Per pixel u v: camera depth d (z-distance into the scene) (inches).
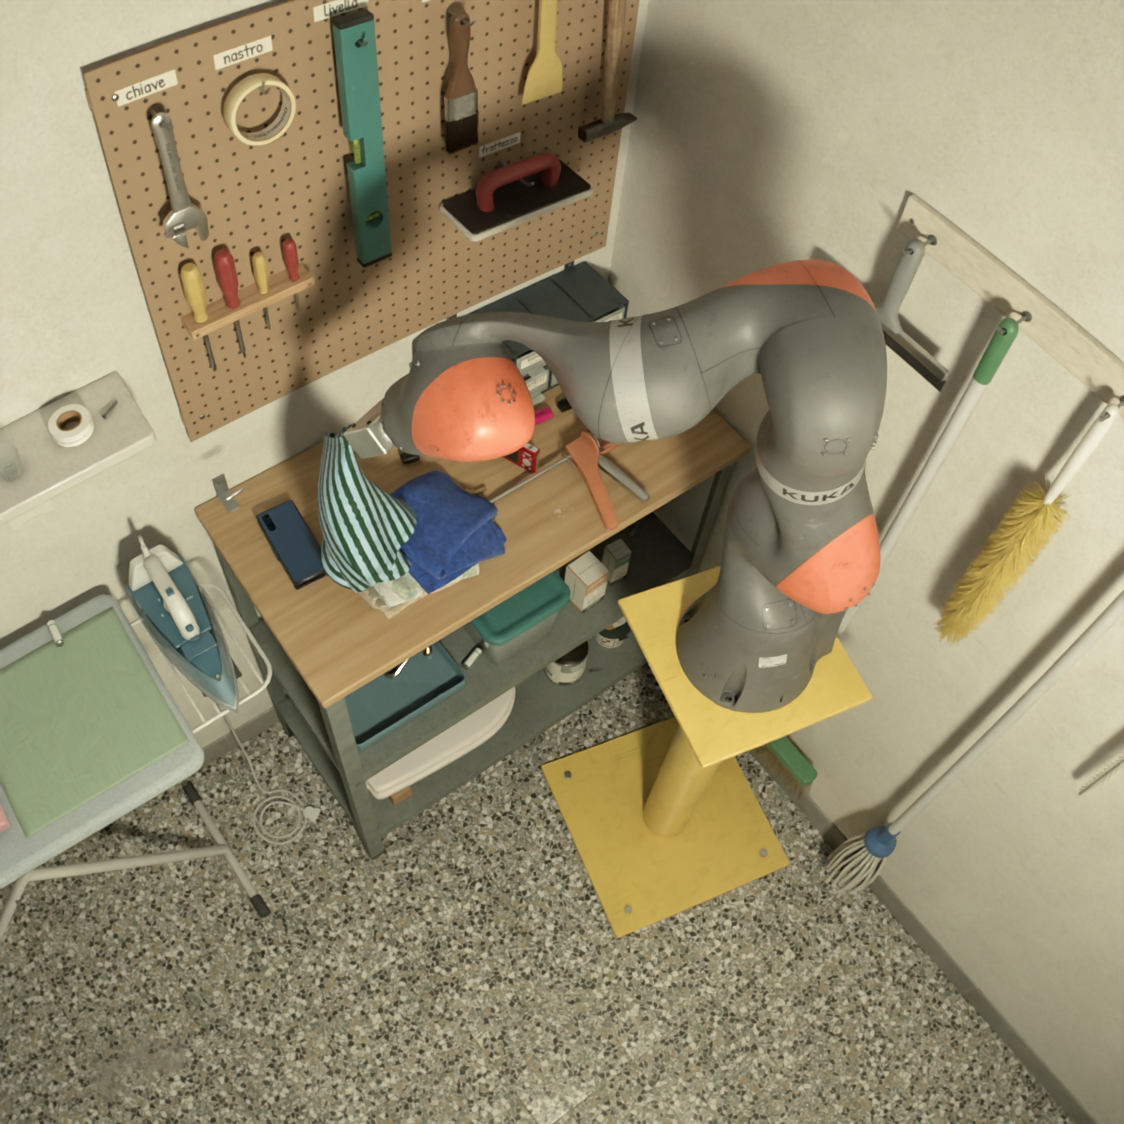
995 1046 87.45
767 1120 83.22
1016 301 50.63
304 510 70.77
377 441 49.99
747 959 91.15
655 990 89.12
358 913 90.95
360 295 64.73
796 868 96.24
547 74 58.38
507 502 72.37
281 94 49.89
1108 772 58.78
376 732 79.80
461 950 89.90
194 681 65.16
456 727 92.08
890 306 55.55
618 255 79.39
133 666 65.03
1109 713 59.45
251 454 70.38
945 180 51.10
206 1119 79.65
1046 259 48.41
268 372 64.44
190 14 44.12
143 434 54.70
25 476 52.63
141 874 90.90
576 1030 86.72
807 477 45.77
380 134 53.59
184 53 44.62
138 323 55.85
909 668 74.67
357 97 50.90
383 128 55.84
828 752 90.23
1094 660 58.62
